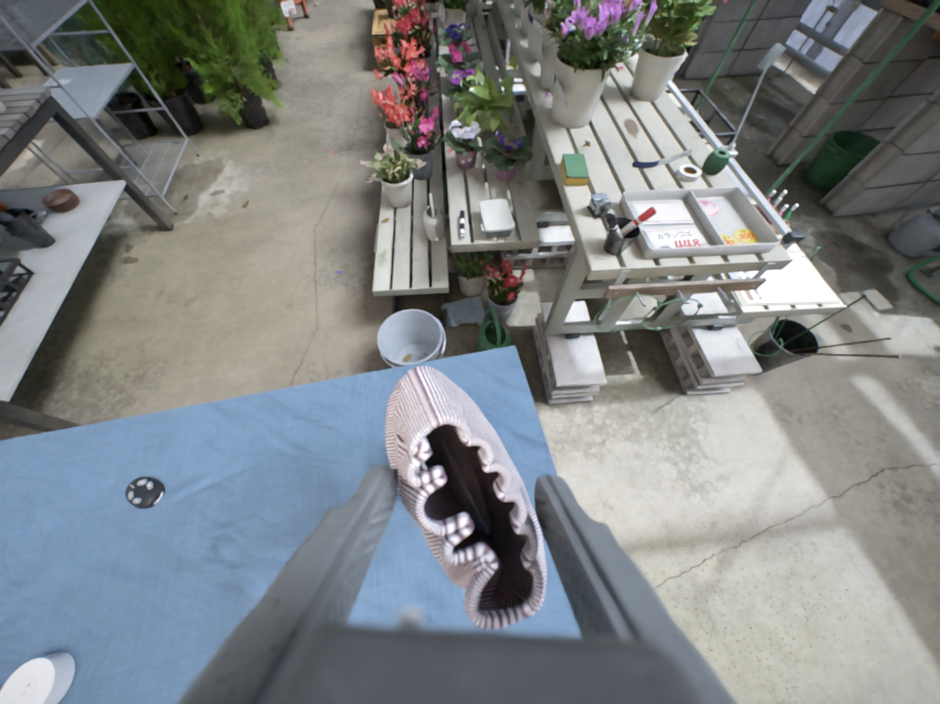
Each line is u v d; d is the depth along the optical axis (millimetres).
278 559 457
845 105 1008
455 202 1277
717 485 1267
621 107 1195
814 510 1225
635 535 1184
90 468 515
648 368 1513
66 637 415
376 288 1353
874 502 1239
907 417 1401
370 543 99
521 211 1252
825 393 1455
